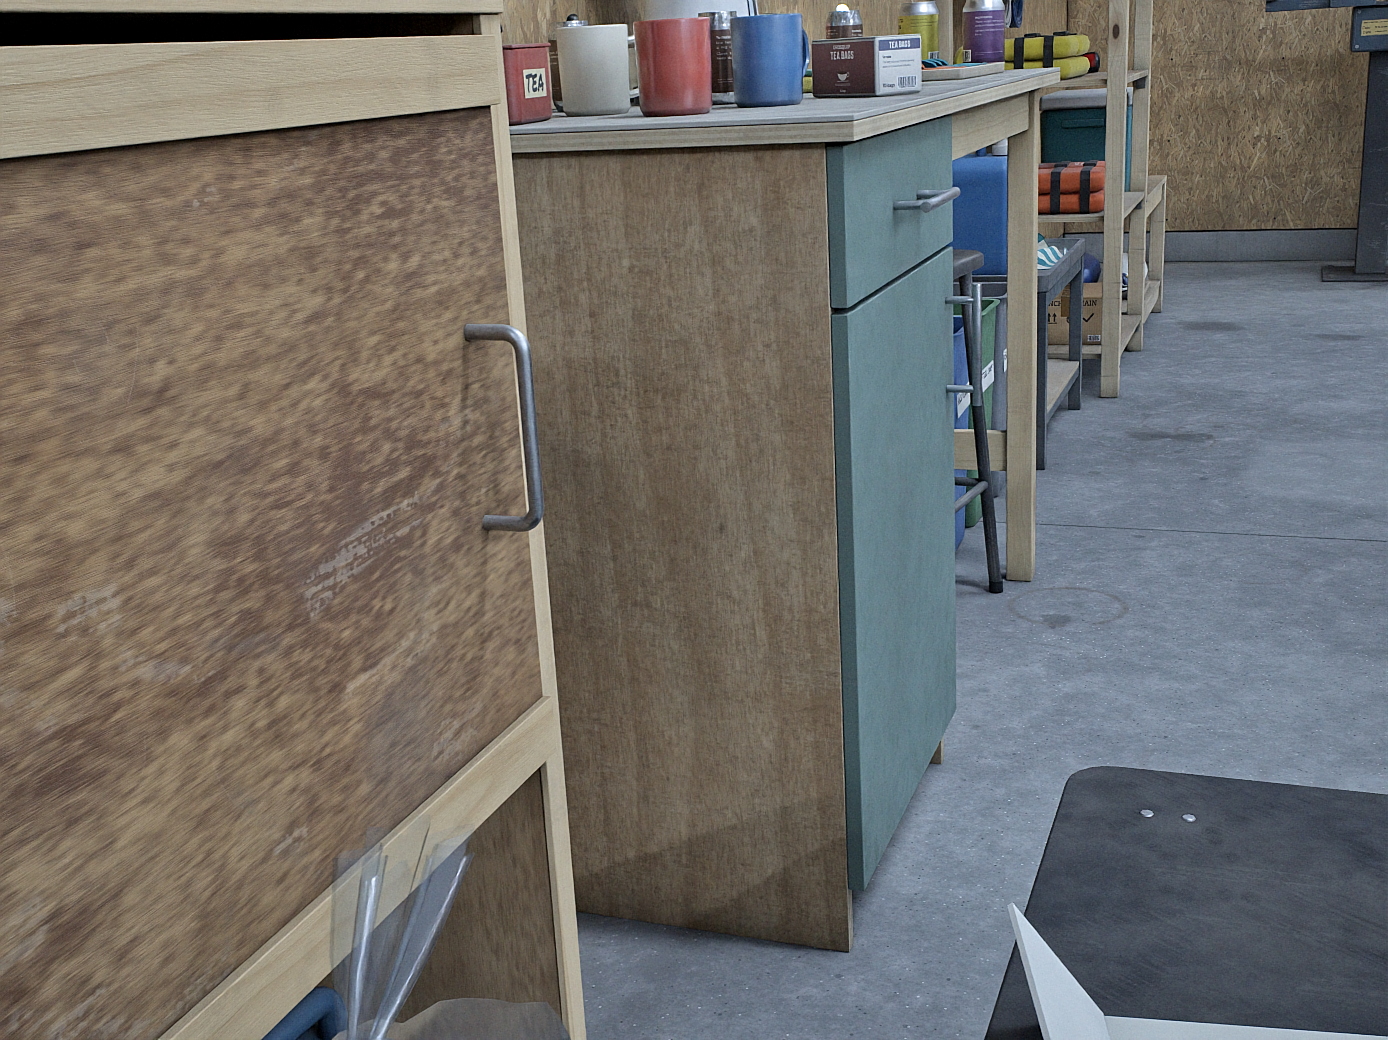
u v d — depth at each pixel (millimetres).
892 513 1737
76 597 663
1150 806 1331
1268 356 4601
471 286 964
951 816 2013
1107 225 4086
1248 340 4843
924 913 1795
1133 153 4625
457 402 955
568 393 1652
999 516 3241
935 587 1972
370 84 838
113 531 681
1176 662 2454
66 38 1075
